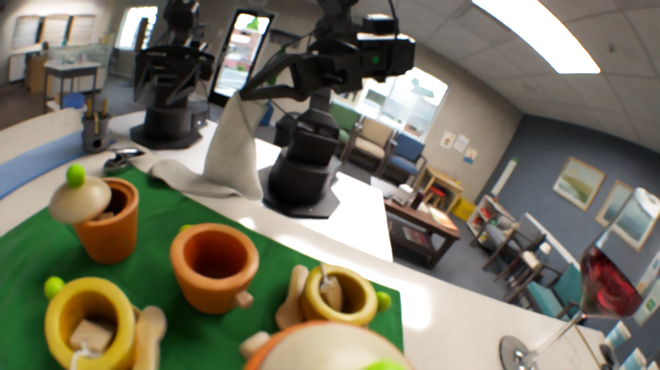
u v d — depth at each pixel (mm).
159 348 87
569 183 1886
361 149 3407
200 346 103
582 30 595
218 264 147
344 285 162
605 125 1240
